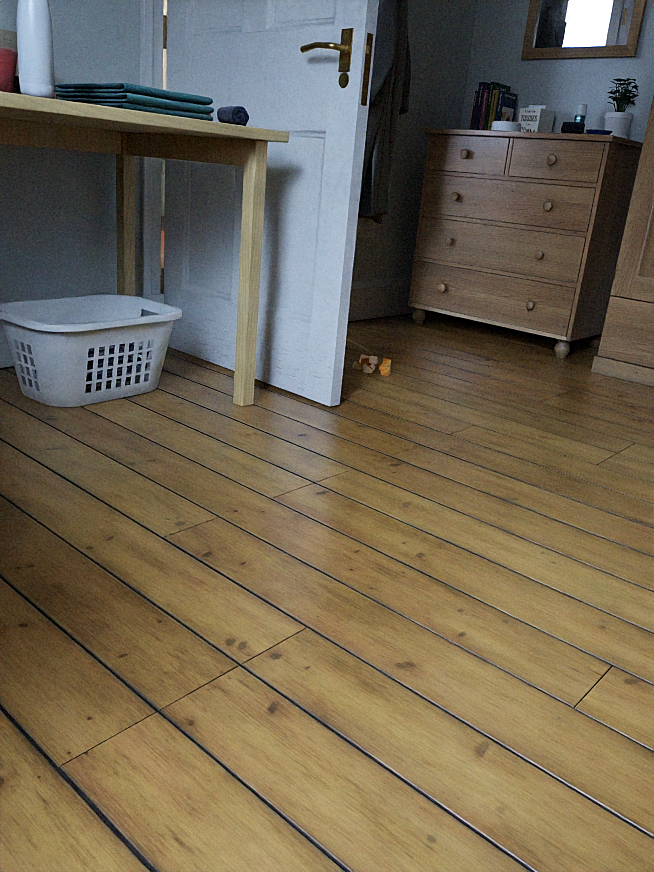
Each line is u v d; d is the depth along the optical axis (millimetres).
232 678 1051
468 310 3509
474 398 2538
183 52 2440
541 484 1847
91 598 1208
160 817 820
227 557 1371
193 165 2538
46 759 885
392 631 1194
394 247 3762
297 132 2169
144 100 1781
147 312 2722
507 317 3381
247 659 1095
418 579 1356
